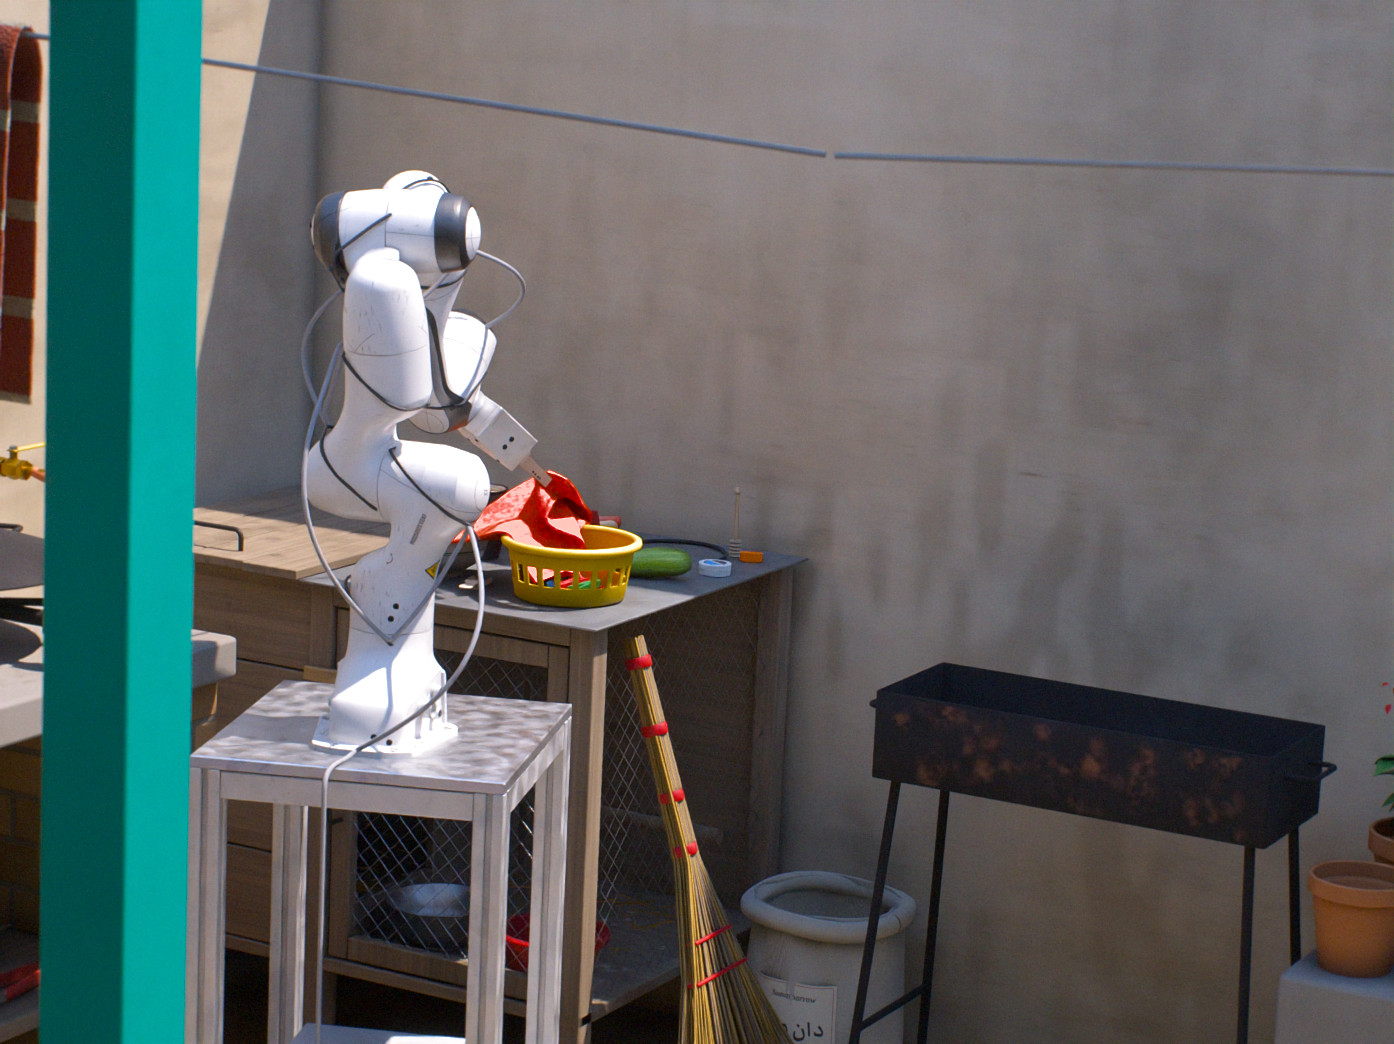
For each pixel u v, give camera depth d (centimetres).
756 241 533.4
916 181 518.6
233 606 512.7
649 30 537.1
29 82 309.7
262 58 553.7
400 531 440.1
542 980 473.8
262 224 559.7
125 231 241.2
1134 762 472.2
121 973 251.5
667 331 543.5
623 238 544.9
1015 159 261.4
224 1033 542.9
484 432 484.8
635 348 546.8
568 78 545.5
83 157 242.0
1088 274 507.3
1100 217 505.1
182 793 255.0
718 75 532.4
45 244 511.8
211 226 547.6
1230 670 505.6
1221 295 497.7
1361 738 497.3
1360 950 461.6
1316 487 495.0
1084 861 521.7
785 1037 506.6
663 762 491.5
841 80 522.2
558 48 545.6
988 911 530.9
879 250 523.3
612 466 552.1
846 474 531.8
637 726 500.6
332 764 430.4
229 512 542.4
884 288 523.9
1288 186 490.4
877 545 530.9
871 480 529.8
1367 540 492.5
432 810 430.0
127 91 239.3
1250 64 490.5
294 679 509.1
